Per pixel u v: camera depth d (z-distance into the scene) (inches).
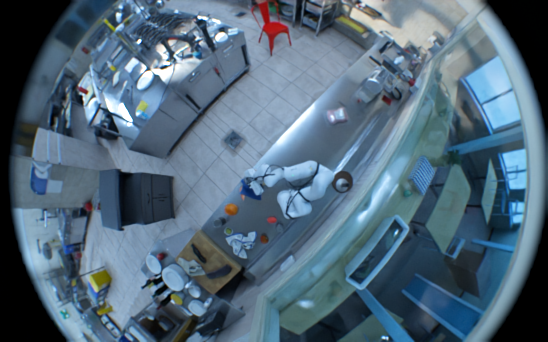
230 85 94.32
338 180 49.07
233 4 103.12
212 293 49.69
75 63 72.17
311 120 56.52
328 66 95.39
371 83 47.04
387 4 50.12
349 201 44.42
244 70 88.49
